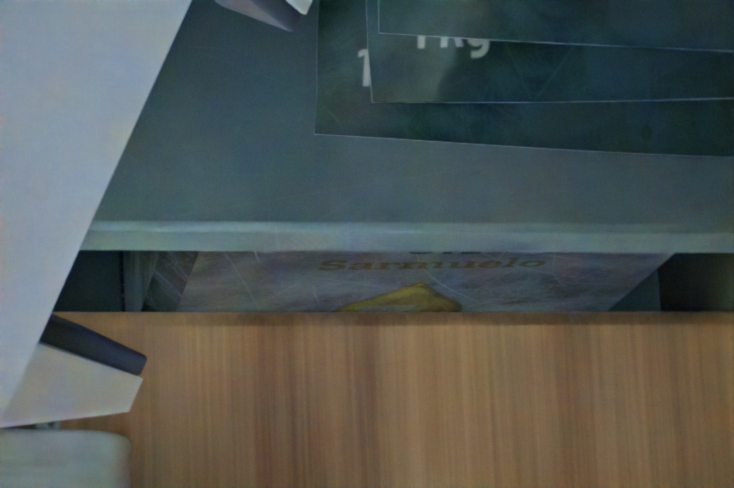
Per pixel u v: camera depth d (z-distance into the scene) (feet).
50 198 0.415
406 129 2.447
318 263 3.073
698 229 2.552
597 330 1.550
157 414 1.477
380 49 2.318
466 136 2.463
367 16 2.333
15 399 0.569
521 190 2.523
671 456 1.534
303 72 2.515
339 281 3.180
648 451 1.532
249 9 0.634
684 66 2.368
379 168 2.500
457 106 2.451
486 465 1.508
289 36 2.524
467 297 3.324
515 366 1.532
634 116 2.491
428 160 2.513
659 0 2.220
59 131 0.409
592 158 2.550
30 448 1.365
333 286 3.206
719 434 1.545
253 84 2.500
